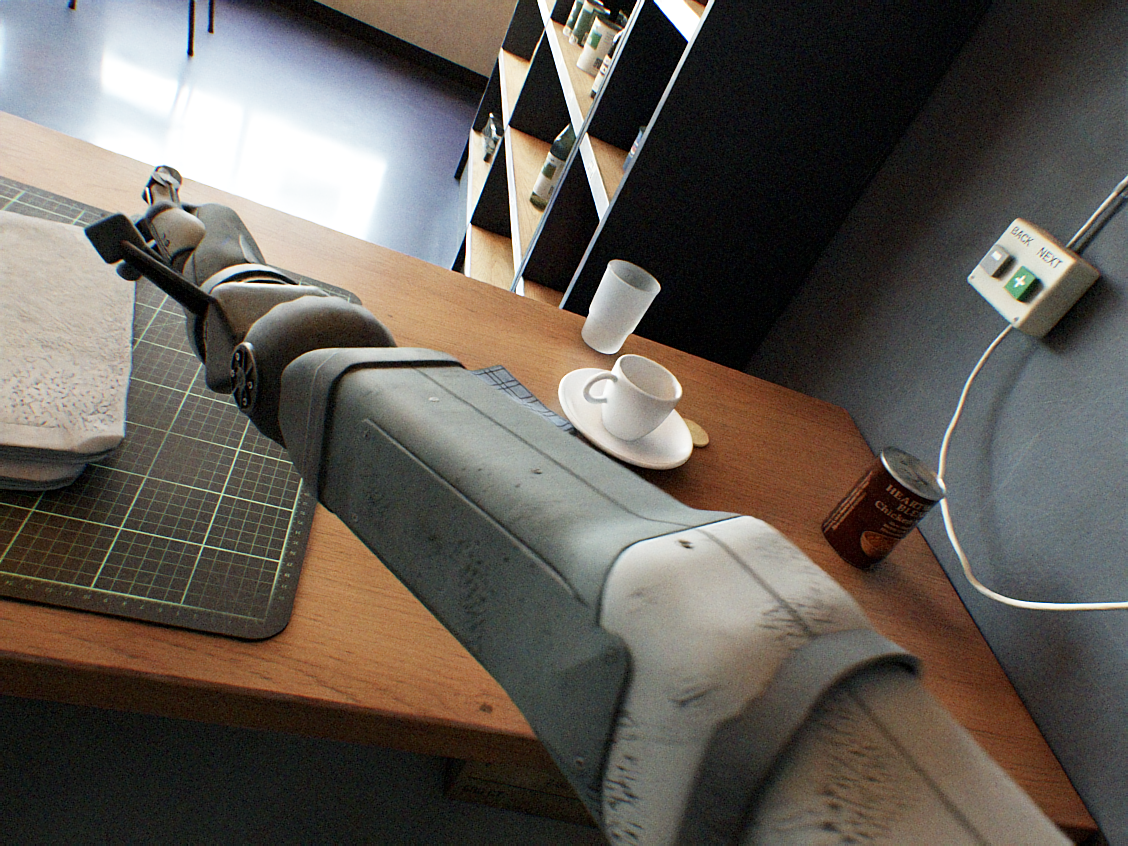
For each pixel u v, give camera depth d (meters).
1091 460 0.819
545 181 2.096
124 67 3.108
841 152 1.268
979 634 0.871
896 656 0.199
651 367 0.863
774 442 1.012
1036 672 0.810
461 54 4.790
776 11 1.132
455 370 0.331
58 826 0.766
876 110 1.232
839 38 1.162
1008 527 0.886
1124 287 0.839
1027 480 0.881
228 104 3.255
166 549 0.522
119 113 2.817
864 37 1.165
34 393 0.539
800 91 1.203
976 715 0.759
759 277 1.392
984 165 1.078
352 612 0.549
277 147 3.147
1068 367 0.873
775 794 0.166
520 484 0.241
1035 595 0.834
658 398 0.803
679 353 1.094
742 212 1.314
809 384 1.306
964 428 0.982
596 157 1.500
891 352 1.144
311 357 0.323
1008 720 0.775
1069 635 0.789
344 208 2.996
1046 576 0.828
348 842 0.864
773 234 1.344
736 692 0.176
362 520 0.294
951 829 0.169
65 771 0.803
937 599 0.890
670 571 0.196
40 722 0.827
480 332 0.909
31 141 0.818
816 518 0.912
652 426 0.831
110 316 0.628
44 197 0.752
